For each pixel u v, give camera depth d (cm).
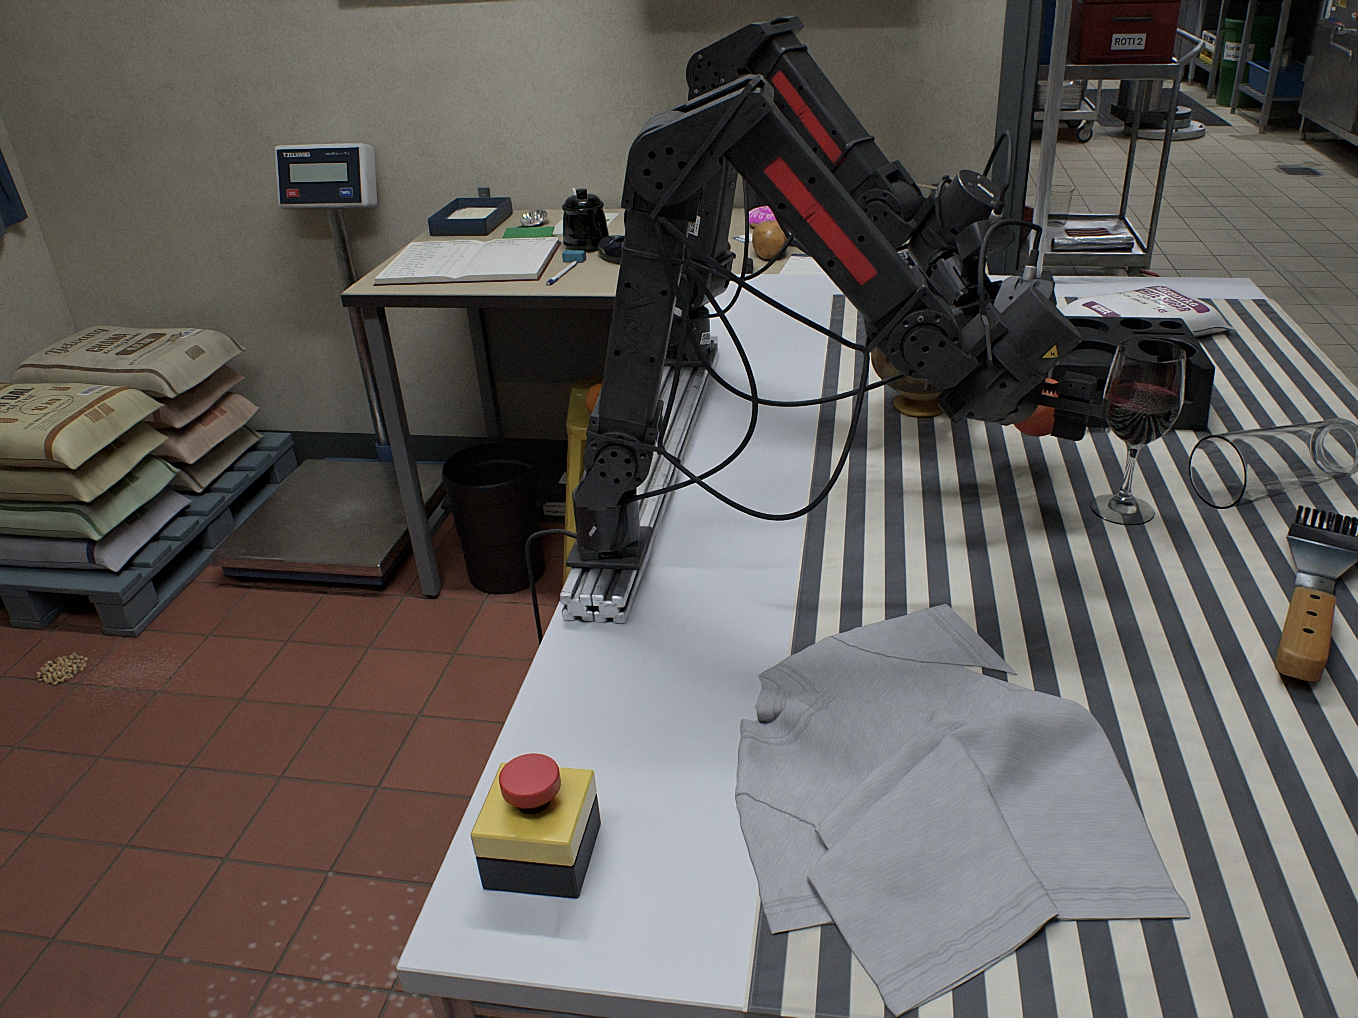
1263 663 86.2
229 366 294.7
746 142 78.4
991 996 61.6
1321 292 393.0
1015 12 215.0
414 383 287.1
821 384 139.4
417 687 218.1
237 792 194.0
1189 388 121.2
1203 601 94.0
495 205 250.6
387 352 214.5
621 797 77.2
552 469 280.5
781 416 131.7
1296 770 75.7
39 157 271.4
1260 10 768.2
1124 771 76.6
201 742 206.4
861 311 84.6
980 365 87.3
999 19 217.3
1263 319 152.0
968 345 86.1
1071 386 95.4
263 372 293.8
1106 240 391.2
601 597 94.5
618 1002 63.5
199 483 268.3
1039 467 116.9
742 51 113.3
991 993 61.8
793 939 65.8
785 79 113.9
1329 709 81.0
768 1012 61.5
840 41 224.9
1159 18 348.2
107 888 175.5
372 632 235.6
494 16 234.4
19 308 276.7
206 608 247.1
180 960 162.7
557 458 291.5
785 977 63.5
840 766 77.9
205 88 254.3
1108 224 423.3
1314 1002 59.9
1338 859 68.6
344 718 210.7
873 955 64.3
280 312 282.9
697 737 82.3
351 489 274.2
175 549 250.4
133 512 246.9
